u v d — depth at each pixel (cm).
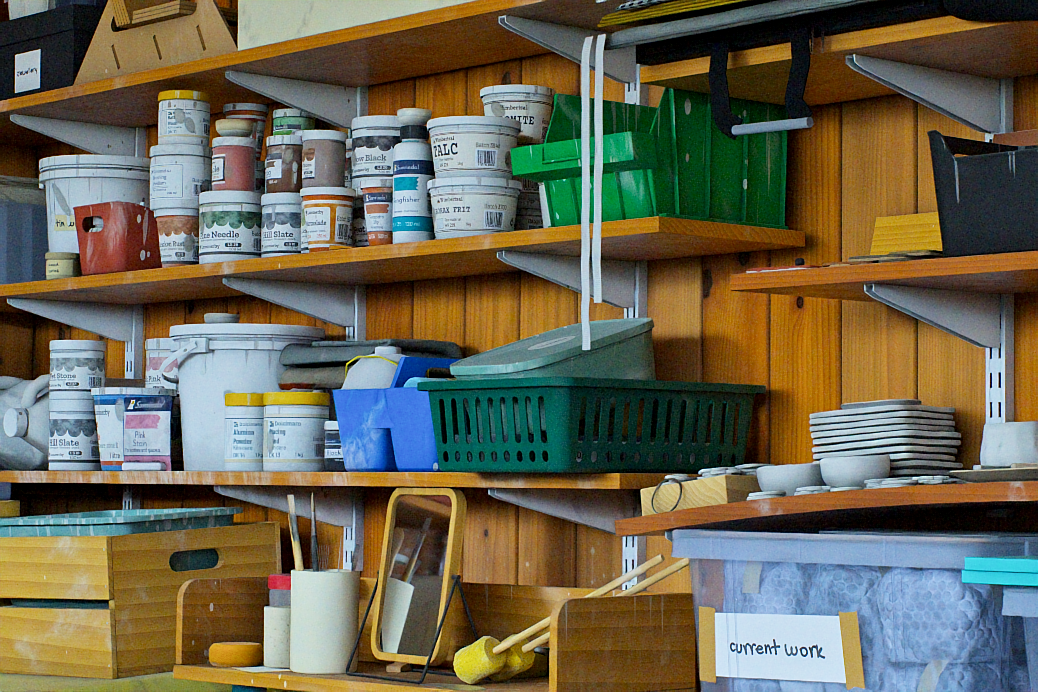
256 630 332.6
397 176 314.4
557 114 297.2
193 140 355.3
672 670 290.9
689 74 272.9
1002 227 247.4
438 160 309.3
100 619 334.2
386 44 324.3
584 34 311.6
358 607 314.1
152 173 356.1
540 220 320.3
